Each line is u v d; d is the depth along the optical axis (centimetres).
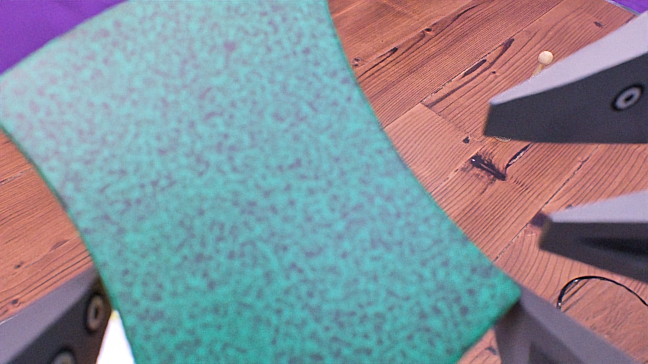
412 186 9.1
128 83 9.1
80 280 8.9
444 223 8.9
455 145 52.8
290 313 8.4
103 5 51.3
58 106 8.9
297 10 9.6
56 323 7.8
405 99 56.6
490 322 8.6
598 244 9.5
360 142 9.2
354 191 8.9
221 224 8.7
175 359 8.2
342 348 8.4
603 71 10.9
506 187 49.8
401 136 52.9
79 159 8.7
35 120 8.8
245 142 9.0
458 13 68.6
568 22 69.7
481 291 8.7
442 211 9.0
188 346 8.2
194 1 9.5
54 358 7.8
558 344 8.0
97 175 8.7
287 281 8.5
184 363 8.1
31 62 9.1
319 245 8.7
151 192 8.7
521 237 46.2
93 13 51.1
